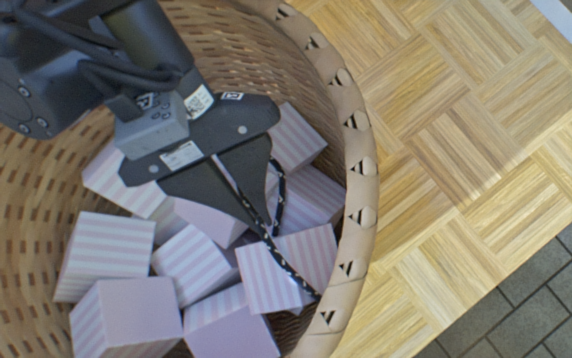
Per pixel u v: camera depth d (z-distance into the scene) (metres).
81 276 0.445
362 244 0.340
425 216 0.628
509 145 0.646
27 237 0.471
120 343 0.420
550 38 0.677
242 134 0.379
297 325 0.553
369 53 0.678
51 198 0.493
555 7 0.690
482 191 0.633
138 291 0.456
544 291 1.433
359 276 0.340
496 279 0.609
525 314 1.420
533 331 1.410
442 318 0.601
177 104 0.313
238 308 0.459
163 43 0.333
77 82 0.285
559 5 0.691
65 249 0.501
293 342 0.514
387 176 0.640
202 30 0.461
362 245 0.340
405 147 0.648
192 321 0.461
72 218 0.512
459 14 0.688
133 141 0.295
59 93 0.276
